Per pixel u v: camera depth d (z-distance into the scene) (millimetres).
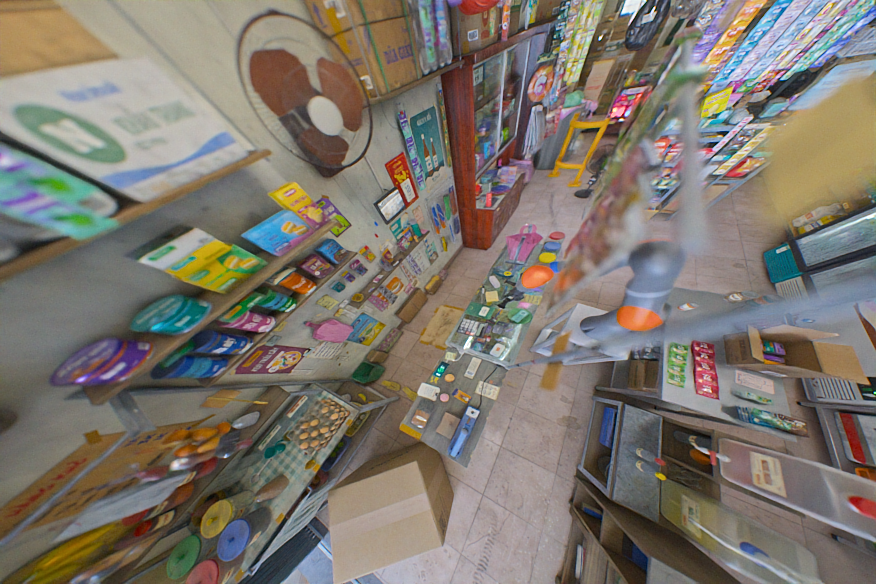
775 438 1377
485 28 1239
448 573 1291
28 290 511
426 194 1787
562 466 1489
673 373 1120
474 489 1502
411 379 2083
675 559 851
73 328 587
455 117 1555
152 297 689
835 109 103
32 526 672
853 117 94
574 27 1762
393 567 1349
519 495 1441
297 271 1083
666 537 1022
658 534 1021
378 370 2034
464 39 1267
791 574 657
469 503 1463
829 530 1134
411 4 834
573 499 1382
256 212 832
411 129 1340
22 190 293
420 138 1443
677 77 350
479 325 1348
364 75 832
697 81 341
